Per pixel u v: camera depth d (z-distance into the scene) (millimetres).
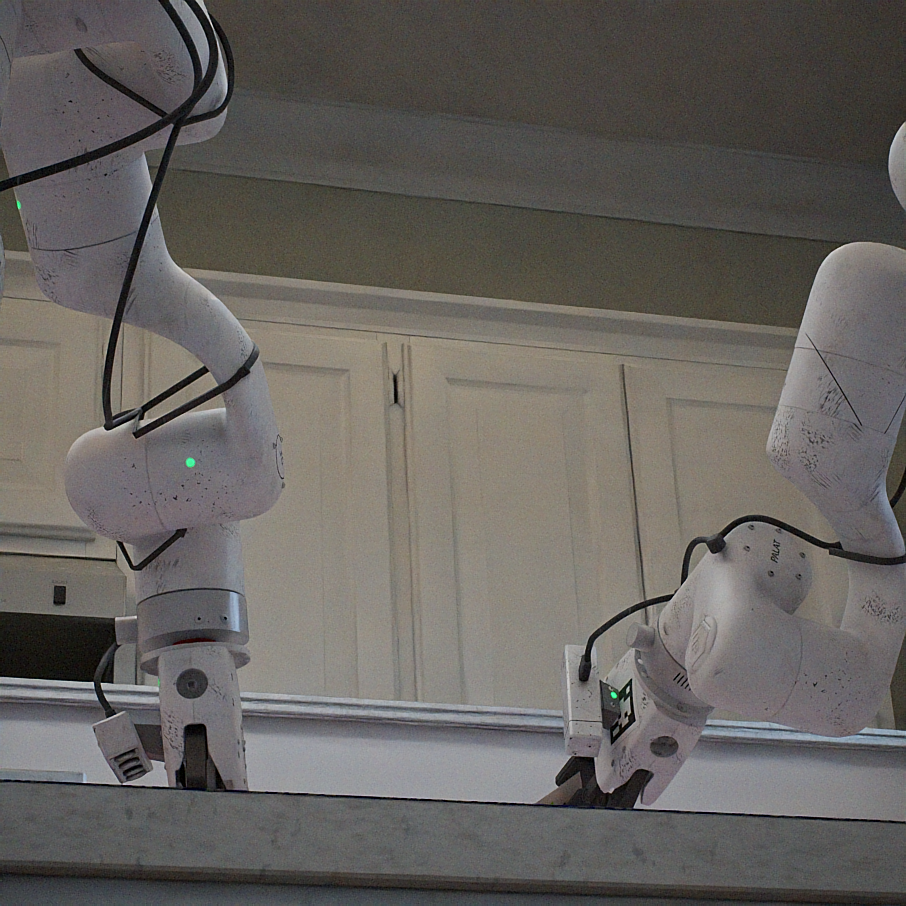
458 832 828
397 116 3521
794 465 1456
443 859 821
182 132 1300
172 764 1390
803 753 2390
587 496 2988
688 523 3009
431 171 3554
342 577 2832
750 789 2350
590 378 3073
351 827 817
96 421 2847
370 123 3513
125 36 1208
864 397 1444
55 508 2766
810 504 3076
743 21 3367
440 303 3053
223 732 1398
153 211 1349
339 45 3371
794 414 1459
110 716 1457
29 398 2833
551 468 2987
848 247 1468
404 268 3479
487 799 2259
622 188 3631
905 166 1388
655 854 846
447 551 2884
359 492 2891
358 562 2842
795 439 1454
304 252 3443
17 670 2828
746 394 3130
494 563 2894
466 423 2990
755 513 3039
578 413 3047
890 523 1462
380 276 3460
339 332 3024
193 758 1380
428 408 2980
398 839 820
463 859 823
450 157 3548
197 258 3386
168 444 1392
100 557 2773
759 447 3094
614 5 3318
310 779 2214
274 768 2209
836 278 1458
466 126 3550
